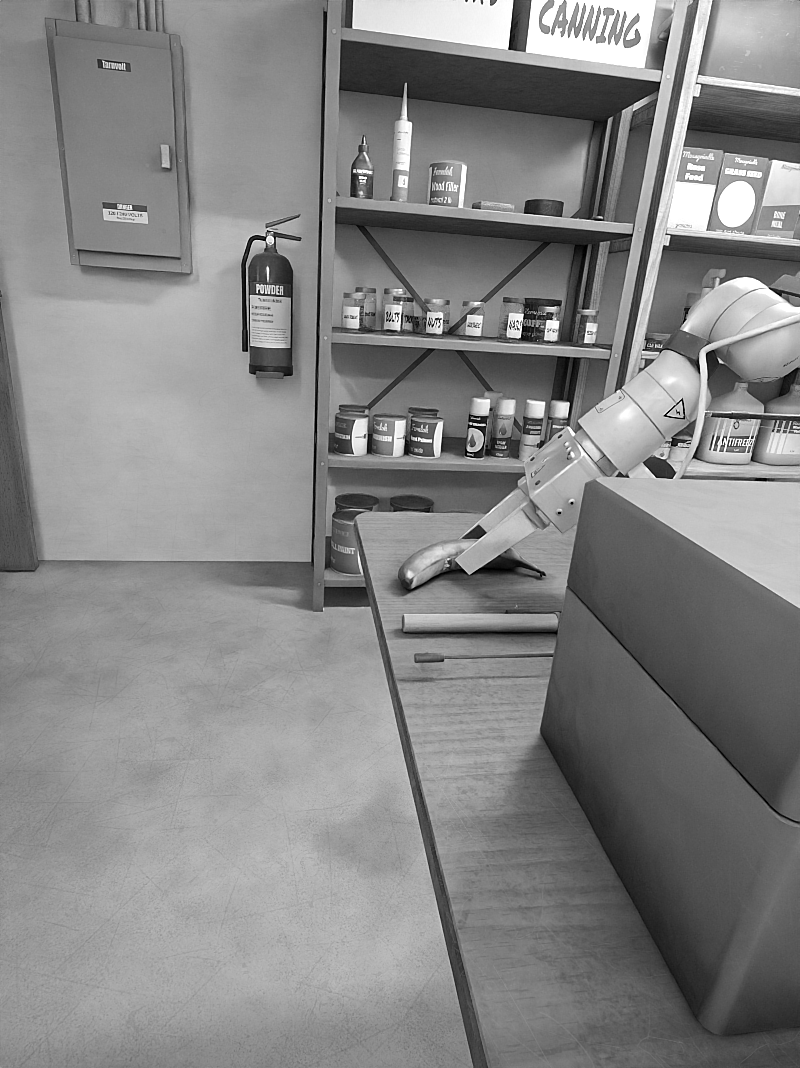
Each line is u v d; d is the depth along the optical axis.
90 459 2.260
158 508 2.359
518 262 2.221
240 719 1.567
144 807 1.284
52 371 2.138
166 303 2.111
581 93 1.825
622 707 0.326
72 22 1.739
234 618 2.046
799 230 2.103
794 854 0.222
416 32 1.610
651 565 0.301
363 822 1.285
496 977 0.277
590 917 0.308
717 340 0.580
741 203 1.942
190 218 2.031
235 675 1.744
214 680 1.715
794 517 0.321
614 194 2.113
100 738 1.468
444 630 0.559
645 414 0.593
